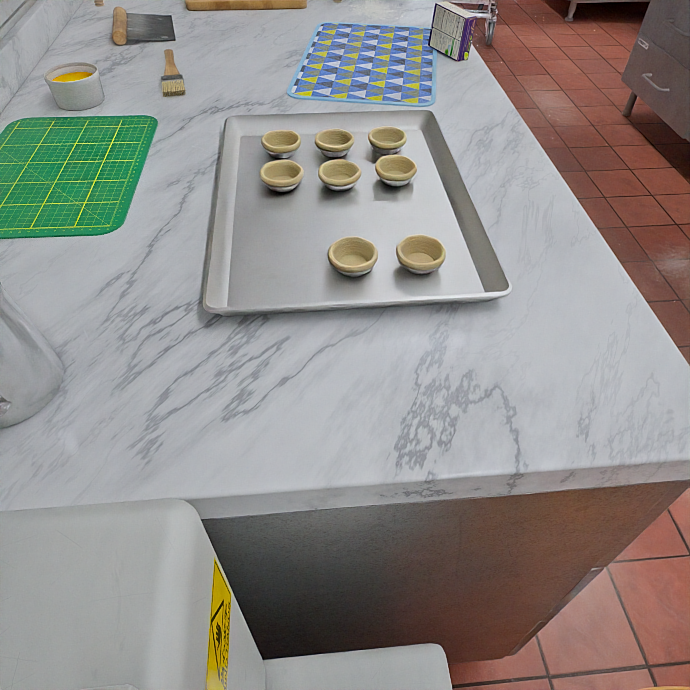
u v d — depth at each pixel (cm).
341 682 49.0
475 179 71.2
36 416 45.4
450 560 55.8
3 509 39.9
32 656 20.3
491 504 46.4
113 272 57.9
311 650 78.5
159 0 119.7
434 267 56.0
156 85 89.8
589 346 51.4
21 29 90.2
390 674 49.5
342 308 53.3
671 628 112.8
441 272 58.2
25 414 44.6
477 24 360.2
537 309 54.7
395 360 50.0
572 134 257.9
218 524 44.4
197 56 98.3
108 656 20.3
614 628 112.8
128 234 62.4
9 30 89.6
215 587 27.6
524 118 268.7
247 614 63.1
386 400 46.9
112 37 100.4
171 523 23.9
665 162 241.5
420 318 53.7
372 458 43.1
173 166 72.6
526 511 48.2
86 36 104.5
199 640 23.6
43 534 23.4
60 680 19.8
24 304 54.4
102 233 62.1
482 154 75.6
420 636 78.2
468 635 80.4
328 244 61.3
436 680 49.2
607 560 61.0
